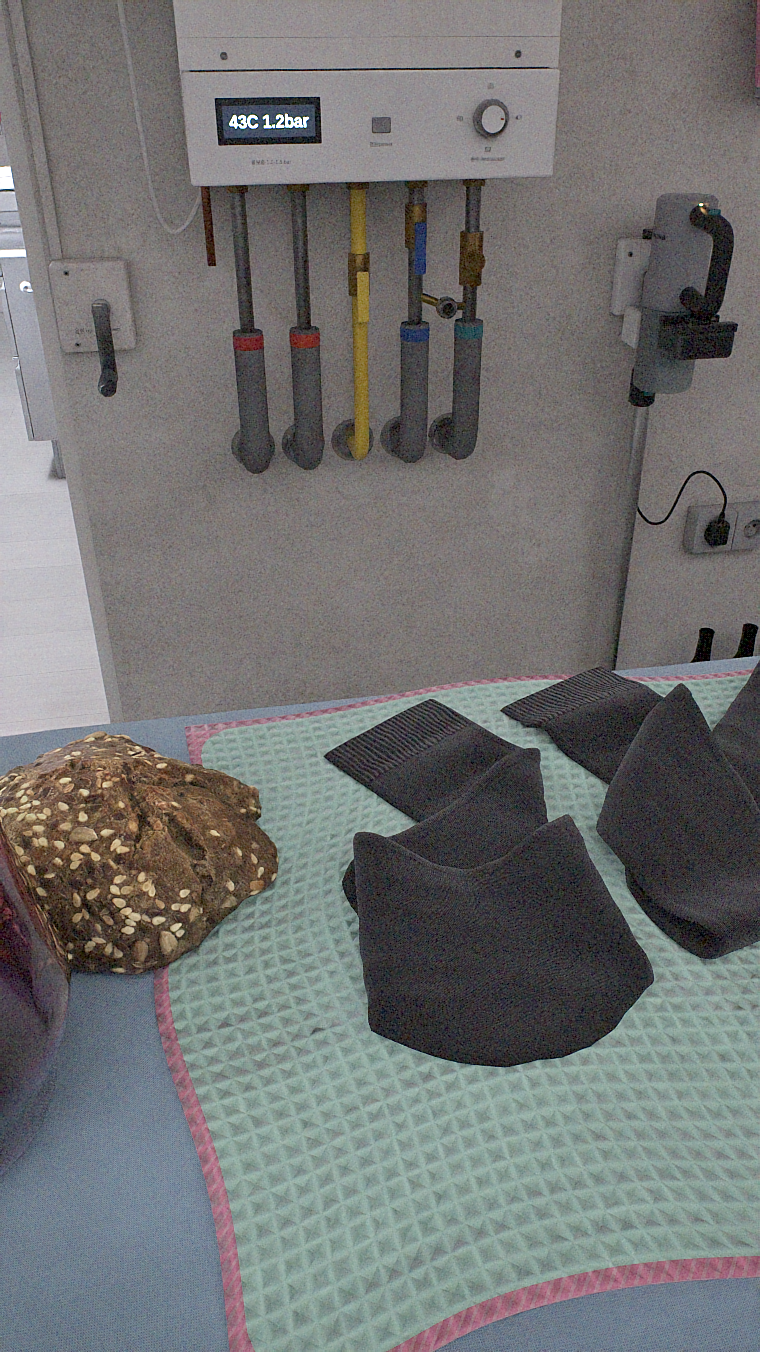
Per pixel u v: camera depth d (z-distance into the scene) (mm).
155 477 1587
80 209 1375
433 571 1764
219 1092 283
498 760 413
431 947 314
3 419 3839
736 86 1445
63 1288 239
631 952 315
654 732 387
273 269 1460
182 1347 228
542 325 1574
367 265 1374
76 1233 250
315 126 1150
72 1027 304
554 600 1841
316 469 1629
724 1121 275
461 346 1452
